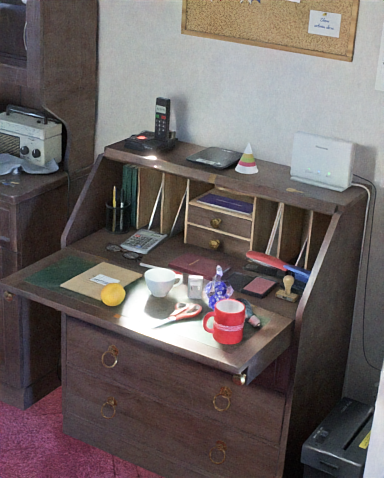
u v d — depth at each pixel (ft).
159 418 9.464
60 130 10.493
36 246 10.181
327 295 8.582
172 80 9.918
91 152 10.646
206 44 9.550
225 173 9.031
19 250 9.940
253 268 9.068
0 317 10.428
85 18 9.892
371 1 8.463
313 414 9.191
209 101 9.754
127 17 9.966
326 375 9.231
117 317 8.012
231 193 9.757
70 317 9.685
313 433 8.581
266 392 8.605
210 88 9.696
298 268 8.655
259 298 8.515
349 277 9.048
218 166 9.039
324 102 9.049
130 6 9.900
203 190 9.684
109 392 9.736
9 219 9.804
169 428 9.434
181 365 9.065
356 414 8.918
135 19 9.919
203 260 9.144
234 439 9.008
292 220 9.147
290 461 8.932
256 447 8.889
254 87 9.412
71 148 10.285
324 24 8.747
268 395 8.604
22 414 10.667
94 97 10.417
